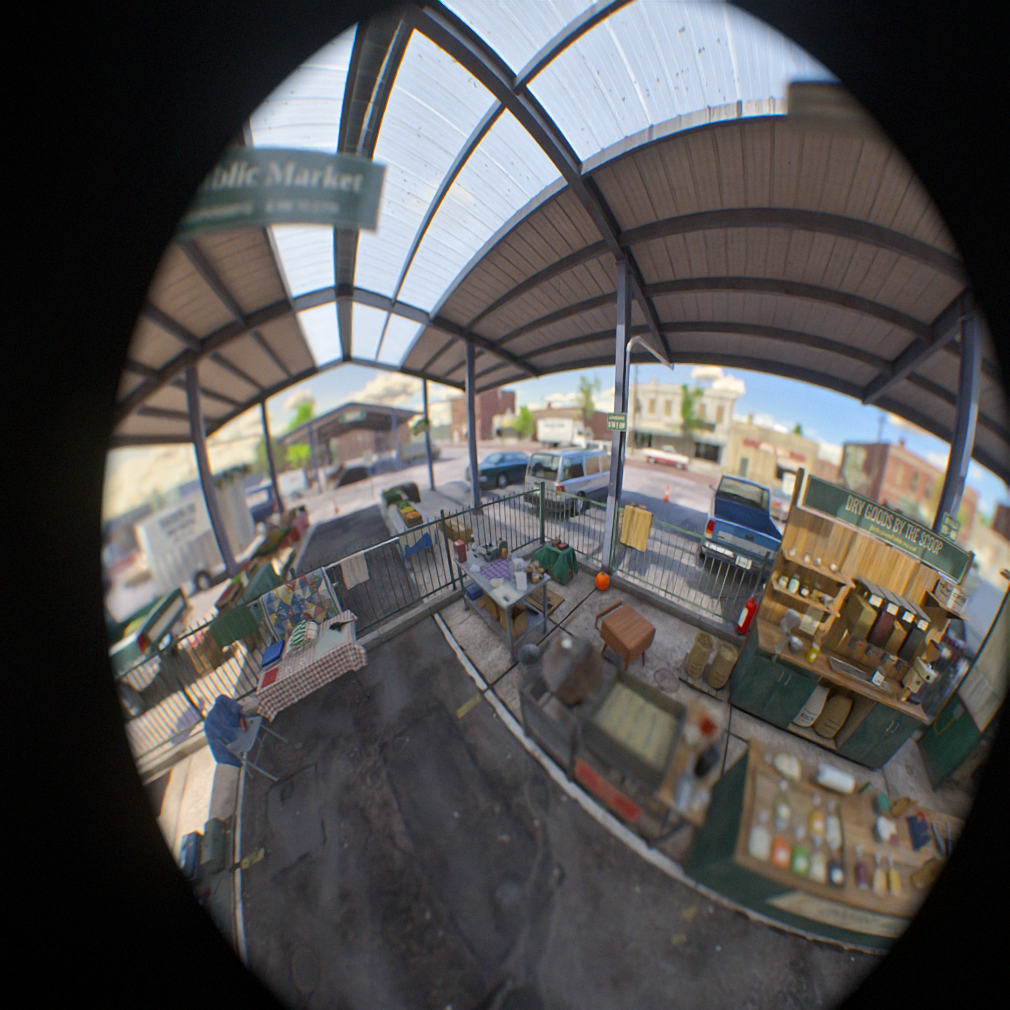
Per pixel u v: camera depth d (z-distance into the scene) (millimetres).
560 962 479
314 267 1480
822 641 1280
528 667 2313
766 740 1508
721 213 1208
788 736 1440
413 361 7014
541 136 836
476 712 2029
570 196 1645
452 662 2517
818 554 1345
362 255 1953
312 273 1554
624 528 3660
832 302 1103
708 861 681
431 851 938
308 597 1574
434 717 1892
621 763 1101
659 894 773
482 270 3054
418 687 2138
